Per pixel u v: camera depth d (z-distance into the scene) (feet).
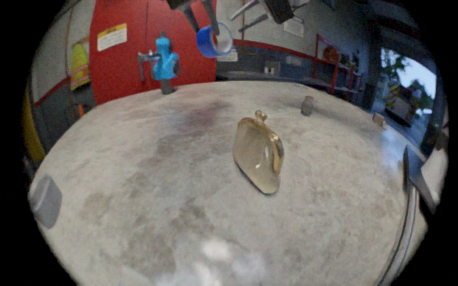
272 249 0.308
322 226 0.348
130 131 0.905
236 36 5.100
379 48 8.476
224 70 5.777
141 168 0.583
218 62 5.469
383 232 0.196
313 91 2.678
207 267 0.255
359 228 0.282
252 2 0.725
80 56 2.113
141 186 0.488
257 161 0.480
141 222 0.345
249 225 0.390
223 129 0.957
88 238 0.175
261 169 0.452
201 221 0.395
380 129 1.148
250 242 0.335
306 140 0.858
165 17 2.225
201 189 0.518
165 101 1.581
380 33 6.575
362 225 0.287
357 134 0.970
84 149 0.634
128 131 0.905
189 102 1.506
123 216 0.340
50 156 0.394
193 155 0.703
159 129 0.940
